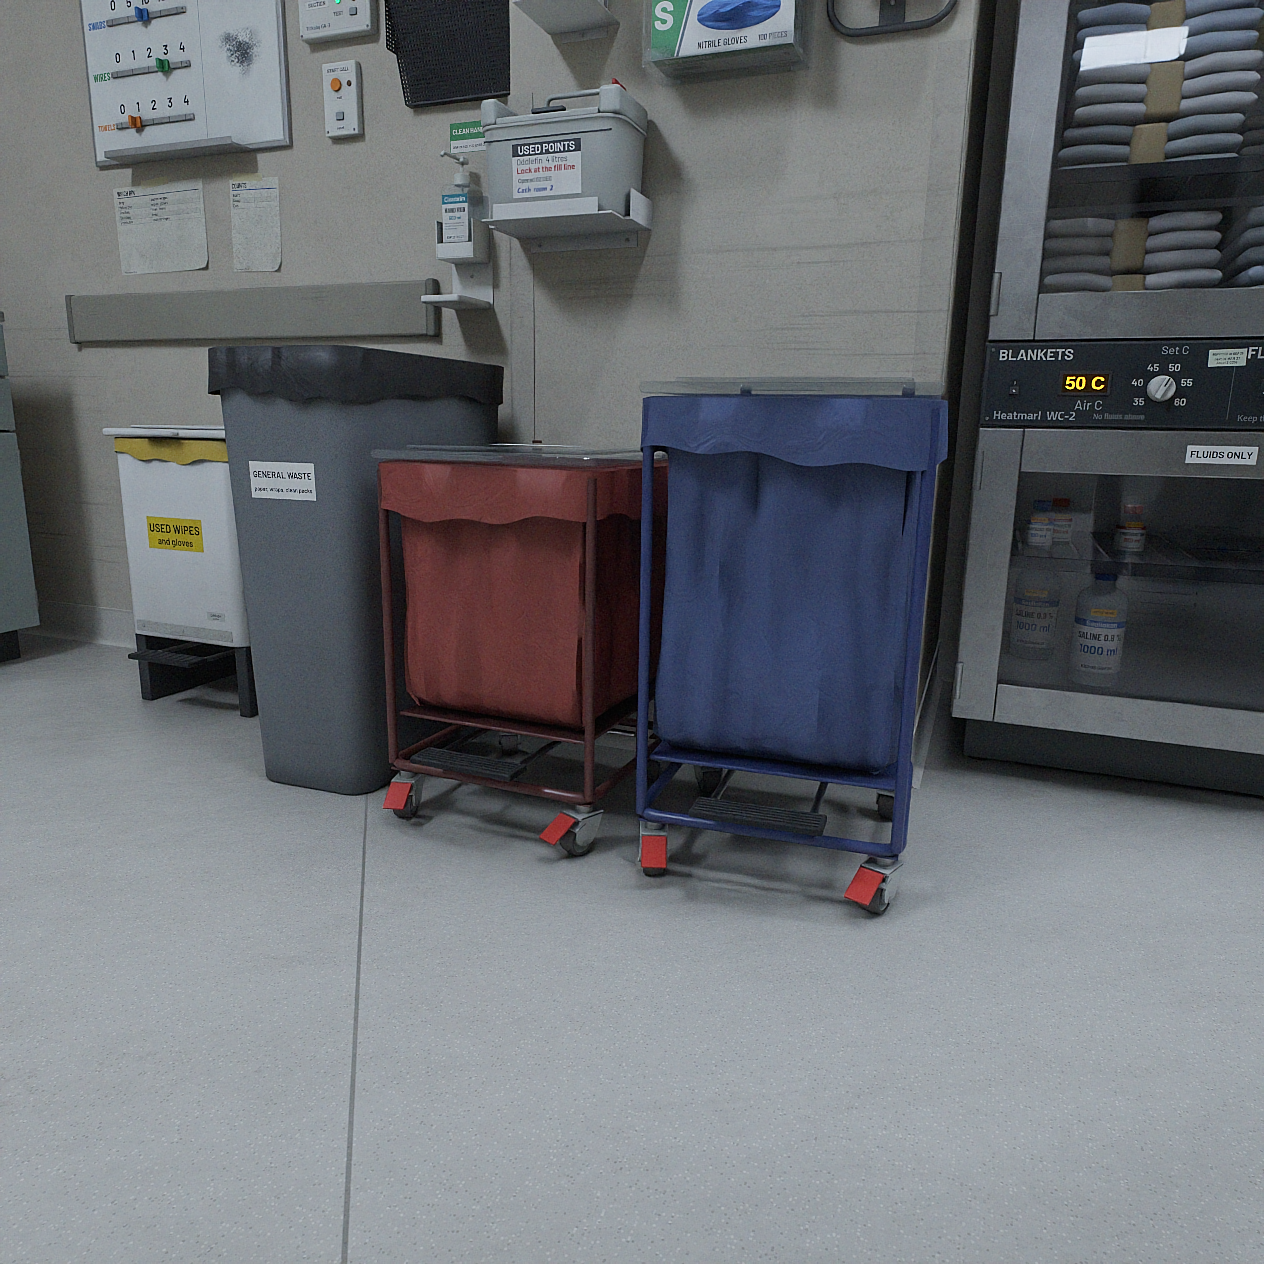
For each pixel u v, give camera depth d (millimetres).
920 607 1162
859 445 1135
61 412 2579
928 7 1452
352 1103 896
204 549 1975
